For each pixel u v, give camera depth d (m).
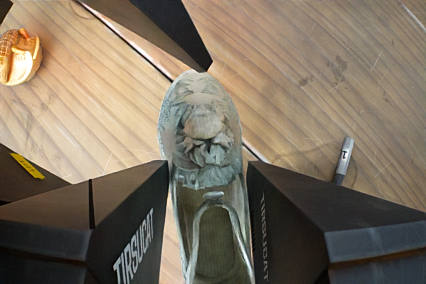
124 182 0.079
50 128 0.207
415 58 0.214
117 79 0.210
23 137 0.207
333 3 0.215
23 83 0.209
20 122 0.208
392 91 0.211
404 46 0.214
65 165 0.206
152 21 0.087
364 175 0.207
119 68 0.210
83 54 0.211
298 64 0.212
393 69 0.212
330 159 0.208
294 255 0.055
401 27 0.215
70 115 0.208
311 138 0.208
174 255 0.203
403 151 0.208
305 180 0.083
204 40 0.212
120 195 0.064
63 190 0.066
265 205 0.088
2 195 0.074
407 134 0.209
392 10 0.216
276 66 0.211
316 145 0.208
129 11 0.088
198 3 0.214
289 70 0.211
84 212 0.050
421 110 0.211
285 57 0.212
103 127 0.208
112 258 0.050
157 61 0.211
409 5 0.217
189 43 0.103
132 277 0.063
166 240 0.203
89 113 0.208
